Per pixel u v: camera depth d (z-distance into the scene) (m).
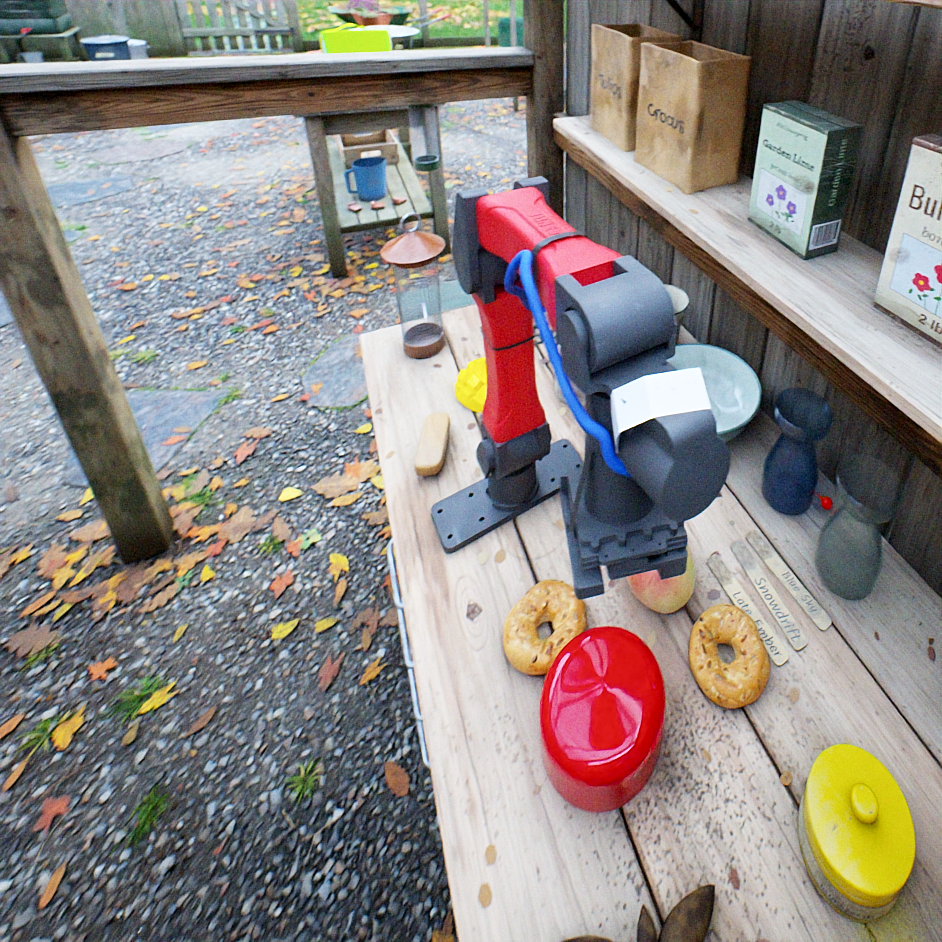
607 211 1.458
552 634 0.595
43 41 5.616
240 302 2.409
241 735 1.146
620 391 0.376
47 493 1.582
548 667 0.568
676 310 1.063
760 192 0.704
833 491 0.798
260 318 2.320
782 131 0.653
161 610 1.340
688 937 0.414
